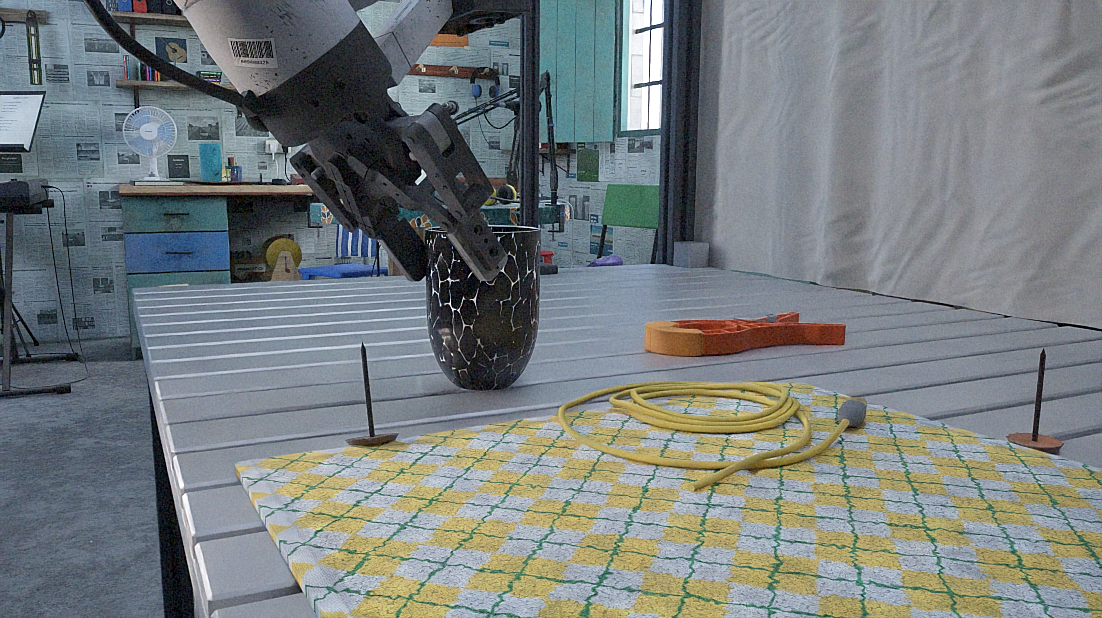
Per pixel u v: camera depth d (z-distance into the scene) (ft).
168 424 1.579
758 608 0.881
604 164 15.378
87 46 14.259
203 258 13.471
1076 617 0.865
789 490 1.212
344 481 1.235
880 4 3.283
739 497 1.185
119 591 6.024
